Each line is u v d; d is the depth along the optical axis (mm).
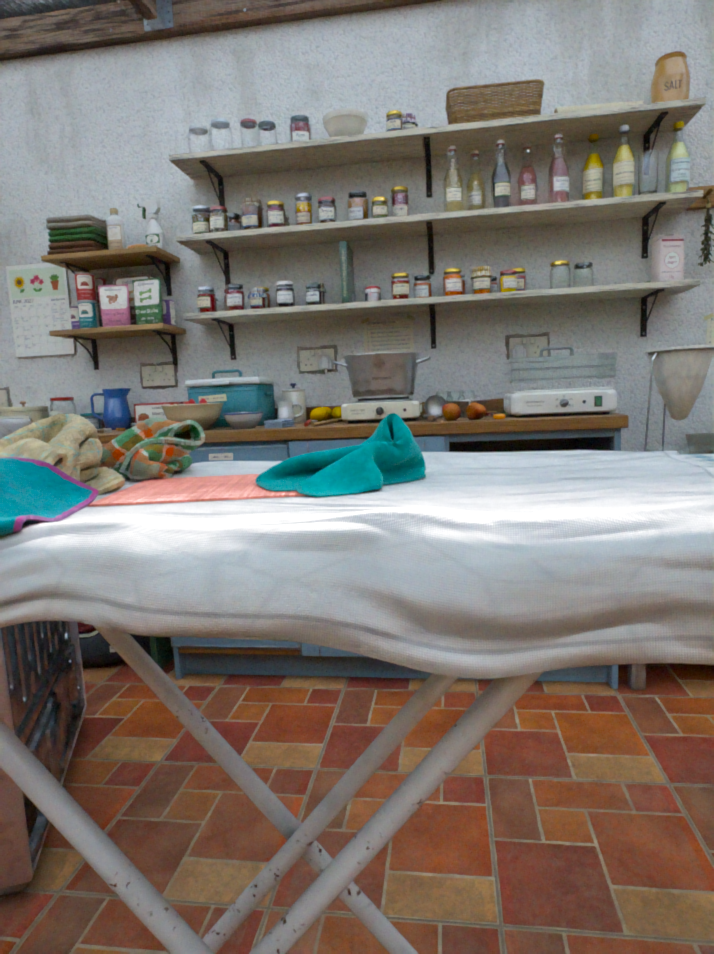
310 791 1539
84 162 2519
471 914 1154
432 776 458
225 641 2131
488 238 2344
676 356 1929
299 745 1744
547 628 309
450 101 2116
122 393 2495
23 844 1219
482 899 1187
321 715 1904
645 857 1274
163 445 615
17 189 2574
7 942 1140
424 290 2296
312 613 320
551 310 2350
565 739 1714
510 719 1831
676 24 2158
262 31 2351
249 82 2384
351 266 2338
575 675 2043
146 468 593
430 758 461
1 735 481
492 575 304
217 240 2305
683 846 1299
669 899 1168
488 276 2199
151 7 2247
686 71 2029
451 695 1992
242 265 2489
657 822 1374
